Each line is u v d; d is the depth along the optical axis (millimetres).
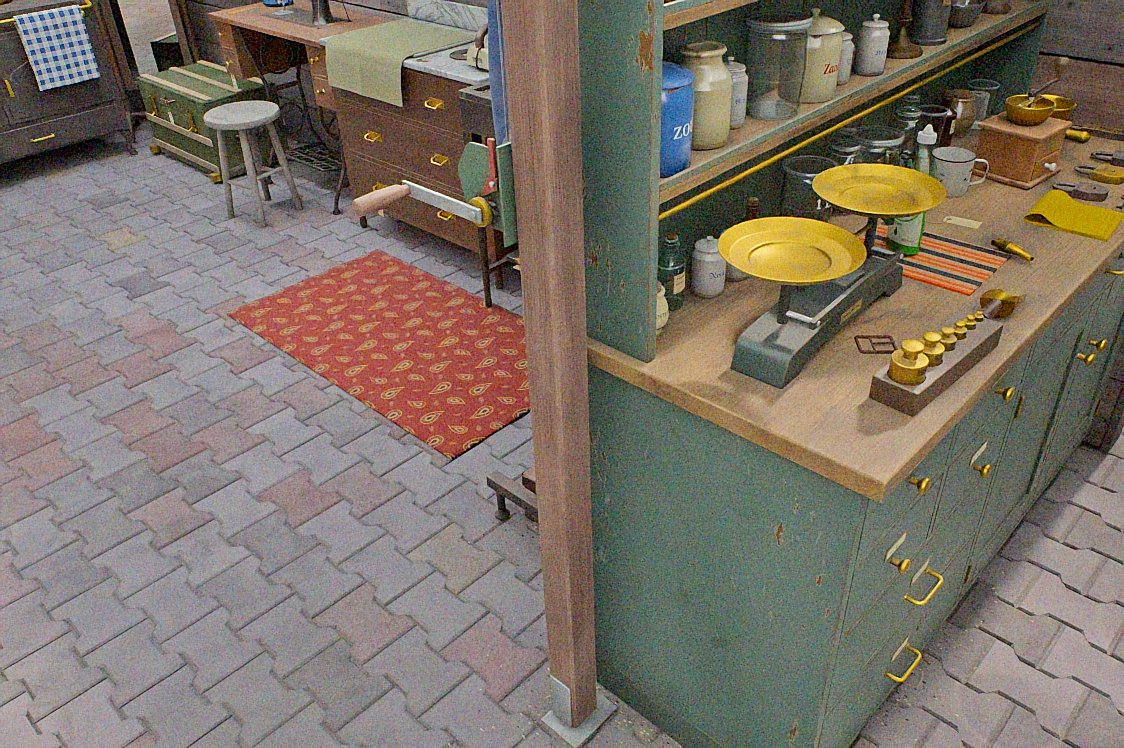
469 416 2756
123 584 2239
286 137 4622
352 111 3589
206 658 2039
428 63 3152
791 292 1400
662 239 1523
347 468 2587
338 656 2030
